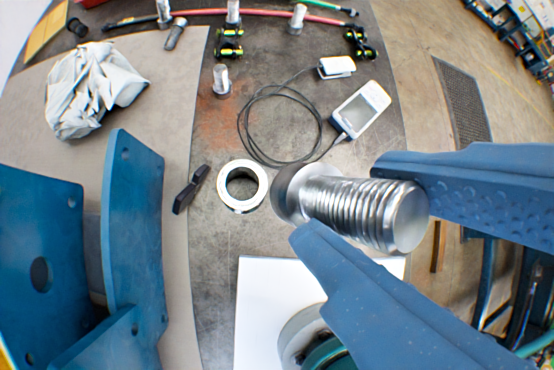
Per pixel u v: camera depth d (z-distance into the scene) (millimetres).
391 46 1605
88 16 319
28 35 288
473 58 1947
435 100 1585
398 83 1529
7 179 66
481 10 2194
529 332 446
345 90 374
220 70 273
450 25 1994
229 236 303
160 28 330
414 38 1709
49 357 55
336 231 67
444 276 1324
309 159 341
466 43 1993
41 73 273
